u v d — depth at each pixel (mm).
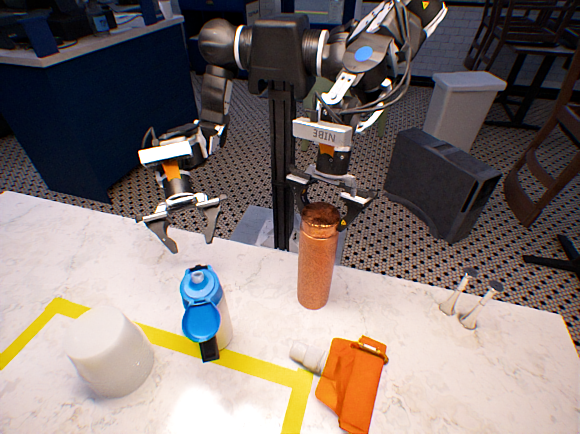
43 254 814
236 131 2955
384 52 439
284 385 570
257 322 666
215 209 584
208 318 489
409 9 476
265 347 625
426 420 527
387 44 441
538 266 1703
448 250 1794
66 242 847
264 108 3376
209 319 489
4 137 2869
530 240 1854
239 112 3295
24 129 1882
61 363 600
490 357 609
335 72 674
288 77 708
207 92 763
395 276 1652
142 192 2221
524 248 1805
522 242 1841
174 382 574
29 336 642
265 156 2601
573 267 1638
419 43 471
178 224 1964
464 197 1624
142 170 2440
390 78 514
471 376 582
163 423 524
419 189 1897
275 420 528
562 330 651
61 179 2105
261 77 725
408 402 549
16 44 1629
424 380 576
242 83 3998
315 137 452
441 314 680
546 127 1422
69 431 515
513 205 1459
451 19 3382
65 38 1737
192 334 479
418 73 3813
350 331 650
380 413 536
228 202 2133
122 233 874
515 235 1886
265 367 595
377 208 2083
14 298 712
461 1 3261
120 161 2126
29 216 929
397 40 460
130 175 2386
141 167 2473
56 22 1689
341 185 519
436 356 610
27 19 1396
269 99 787
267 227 1253
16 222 909
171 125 2584
